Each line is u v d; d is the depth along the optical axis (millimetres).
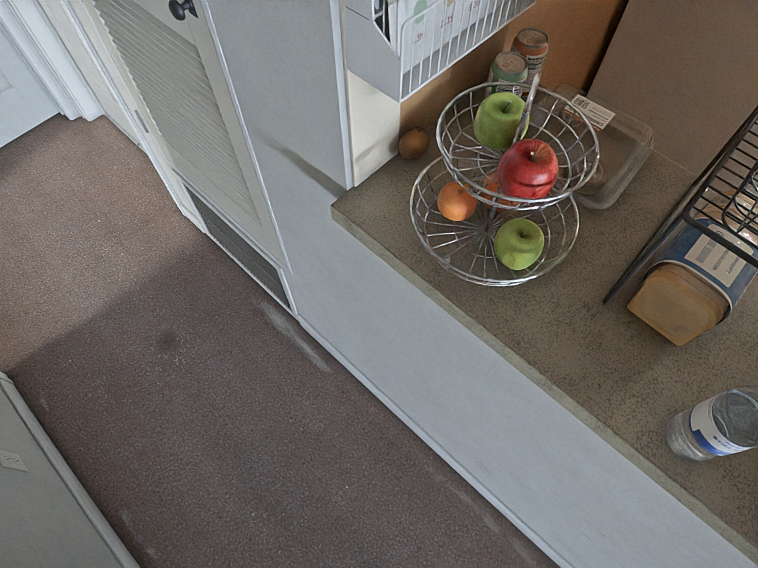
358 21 539
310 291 1473
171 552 1515
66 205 2172
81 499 1517
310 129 770
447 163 569
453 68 834
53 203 2178
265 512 1576
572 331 701
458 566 1504
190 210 2040
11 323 1890
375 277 1001
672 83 1634
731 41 1422
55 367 1806
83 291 1962
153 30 984
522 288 734
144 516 1565
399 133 835
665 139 1788
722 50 1456
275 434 1697
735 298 610
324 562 1508
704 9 1417
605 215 801
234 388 1775
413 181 832
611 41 1691
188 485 1613
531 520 1414
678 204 805
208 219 1872
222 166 1284
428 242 750
